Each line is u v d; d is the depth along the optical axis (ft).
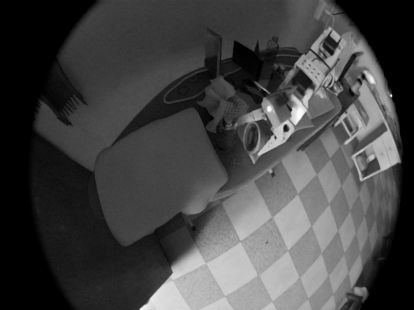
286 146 1.150
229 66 1.372
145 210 0.949
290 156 4.148
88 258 0.928
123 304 1.024
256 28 1.375
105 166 0.966
